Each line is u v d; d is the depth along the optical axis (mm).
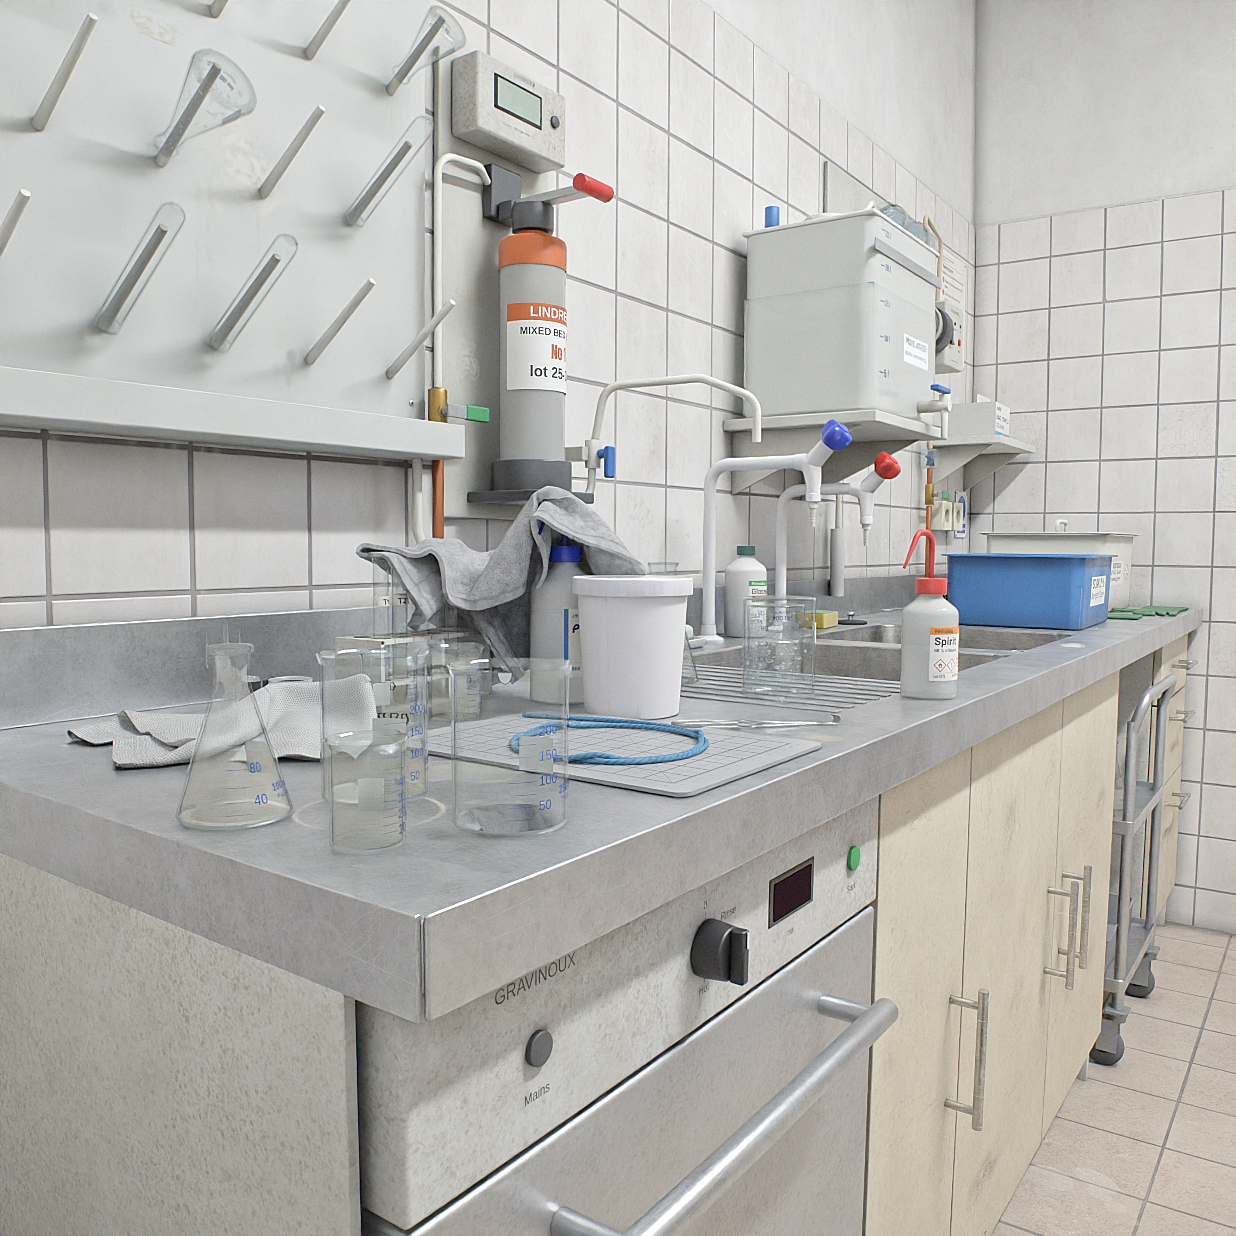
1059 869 1634
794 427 1871
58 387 866
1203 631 2818
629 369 1685
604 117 1601
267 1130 530
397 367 1244
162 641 1031
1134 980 2416
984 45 3078
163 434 985
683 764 774
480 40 1373
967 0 3016
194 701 1063
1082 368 2966
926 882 1104
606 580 973
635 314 1693
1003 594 2123
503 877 521
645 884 596
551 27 1489
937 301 2550
